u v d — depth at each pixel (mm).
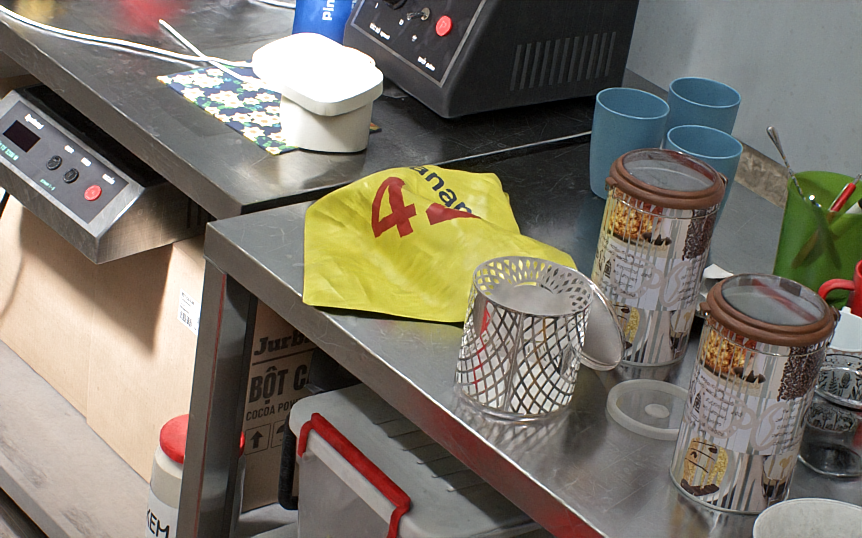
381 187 2351
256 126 2611
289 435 2815
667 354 2244
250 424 2946
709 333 1981
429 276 2296
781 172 2795
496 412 2112
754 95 2801
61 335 3173
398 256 2327
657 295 2204
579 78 2777
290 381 2956
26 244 3199
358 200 2370
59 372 3202
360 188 2374
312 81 2558
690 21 2864
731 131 2611
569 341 2090
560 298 2170
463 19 2665
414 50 2714
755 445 1990
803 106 2740
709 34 2842
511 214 2395
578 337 2100
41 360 3237
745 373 1960
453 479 2343
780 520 1930
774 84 2771
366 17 2787
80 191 2843
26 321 3247
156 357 2958
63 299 3146
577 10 2722
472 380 2164
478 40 2651
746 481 2008
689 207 2158
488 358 2095
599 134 2538
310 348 2951
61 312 3158
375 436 2395
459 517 2282
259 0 2967
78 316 3123
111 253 2811
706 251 2215
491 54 2672
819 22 2694
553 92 2763
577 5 2718
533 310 2188
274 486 3034
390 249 2335
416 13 2700
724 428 1990
